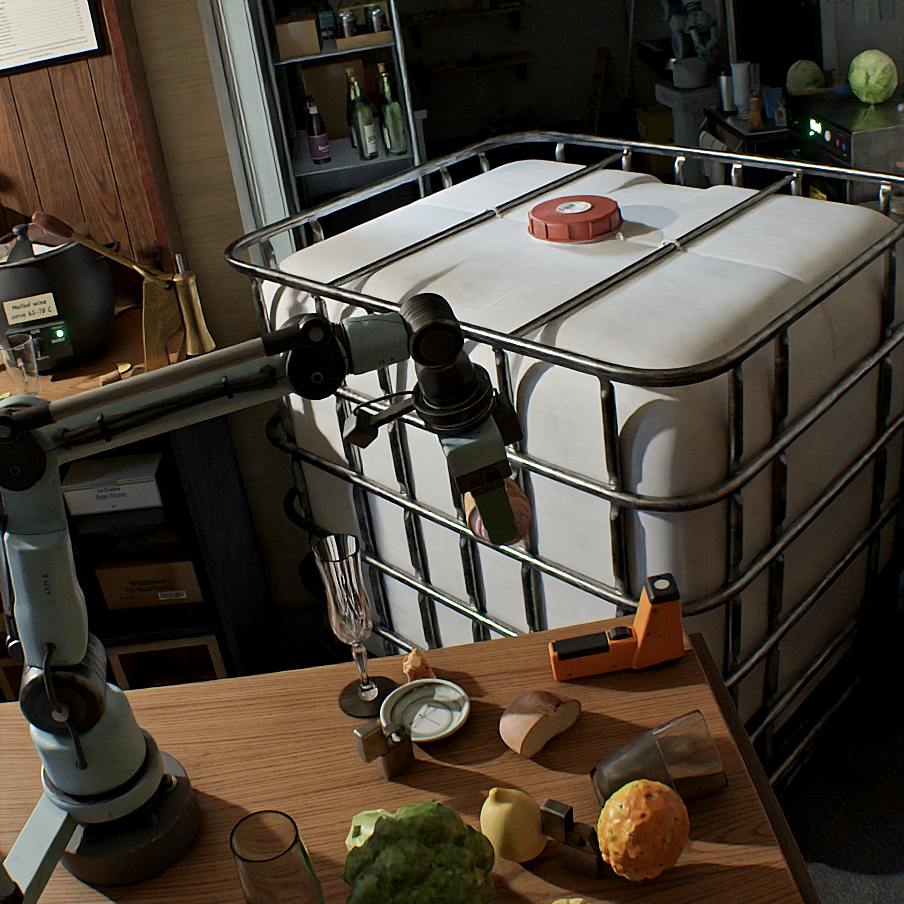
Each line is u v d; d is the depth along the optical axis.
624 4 7.082
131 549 2.491
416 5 7.038
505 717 1.086
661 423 1.638
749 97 3.751
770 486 1.806
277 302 2.324
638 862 0.849
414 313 0.886
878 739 2.251
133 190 2.592
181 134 2.559
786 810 2.132
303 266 2.325
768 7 4.954
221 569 2.430
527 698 1.094
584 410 1.724
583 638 1.162
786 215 2.133
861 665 2.338
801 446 1.856
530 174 2.655
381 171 4.793
